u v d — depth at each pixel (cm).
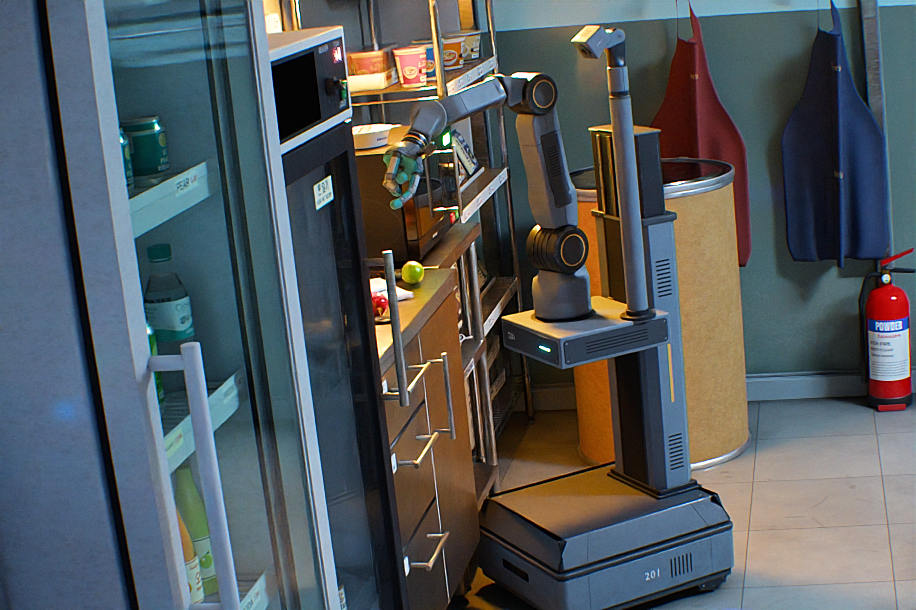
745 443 533.3
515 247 568.6
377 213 425.3
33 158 184.6
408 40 571.0
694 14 547.3
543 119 401.6
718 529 422.1
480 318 479.5
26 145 184.3
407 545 362.3
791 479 501.0
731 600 420.3
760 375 582.0
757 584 428.0
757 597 420.0
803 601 413.9
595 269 511.8
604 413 523.8
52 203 185.5
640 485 434.0
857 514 466.5
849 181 554.6
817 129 550.8
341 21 538.5
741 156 556.6
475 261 475.7
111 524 195.5
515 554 422.9
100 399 192.0
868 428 538.3
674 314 418.6
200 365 191.7
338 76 312.6
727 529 423.4
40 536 197.2
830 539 451.2
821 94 545.6
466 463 423.6
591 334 400.3
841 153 540.1
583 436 538.0
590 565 407.6
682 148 562.5
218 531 196.1
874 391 555.7
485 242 585.8
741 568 439.6
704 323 510.9
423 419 381.2
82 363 190.4
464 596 442.4
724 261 513.0
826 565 434.2
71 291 188.4
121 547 196.6
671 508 419.2
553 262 408.0
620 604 413.6
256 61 236.8
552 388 597.1
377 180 423.0
